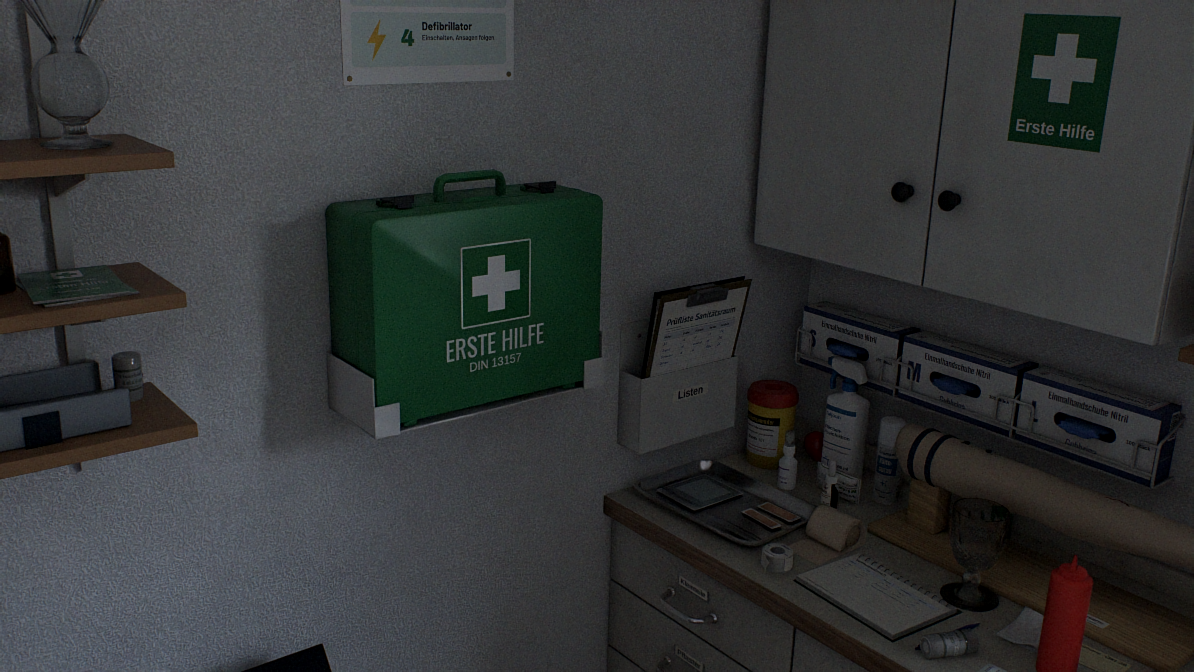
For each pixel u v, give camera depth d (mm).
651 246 2067
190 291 1553
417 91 1692
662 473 2200
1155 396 1820
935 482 1939
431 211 1594
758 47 2109
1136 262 1598
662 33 1957
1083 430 1825
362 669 1900
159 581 1632
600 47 1882
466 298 1654
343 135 1636
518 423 1977
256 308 1619
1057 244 1689
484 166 1799
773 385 2296
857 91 1937
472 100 1755
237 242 1577
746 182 2180
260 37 1525
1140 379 1835
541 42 1807
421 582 1932
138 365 1457
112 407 1357
